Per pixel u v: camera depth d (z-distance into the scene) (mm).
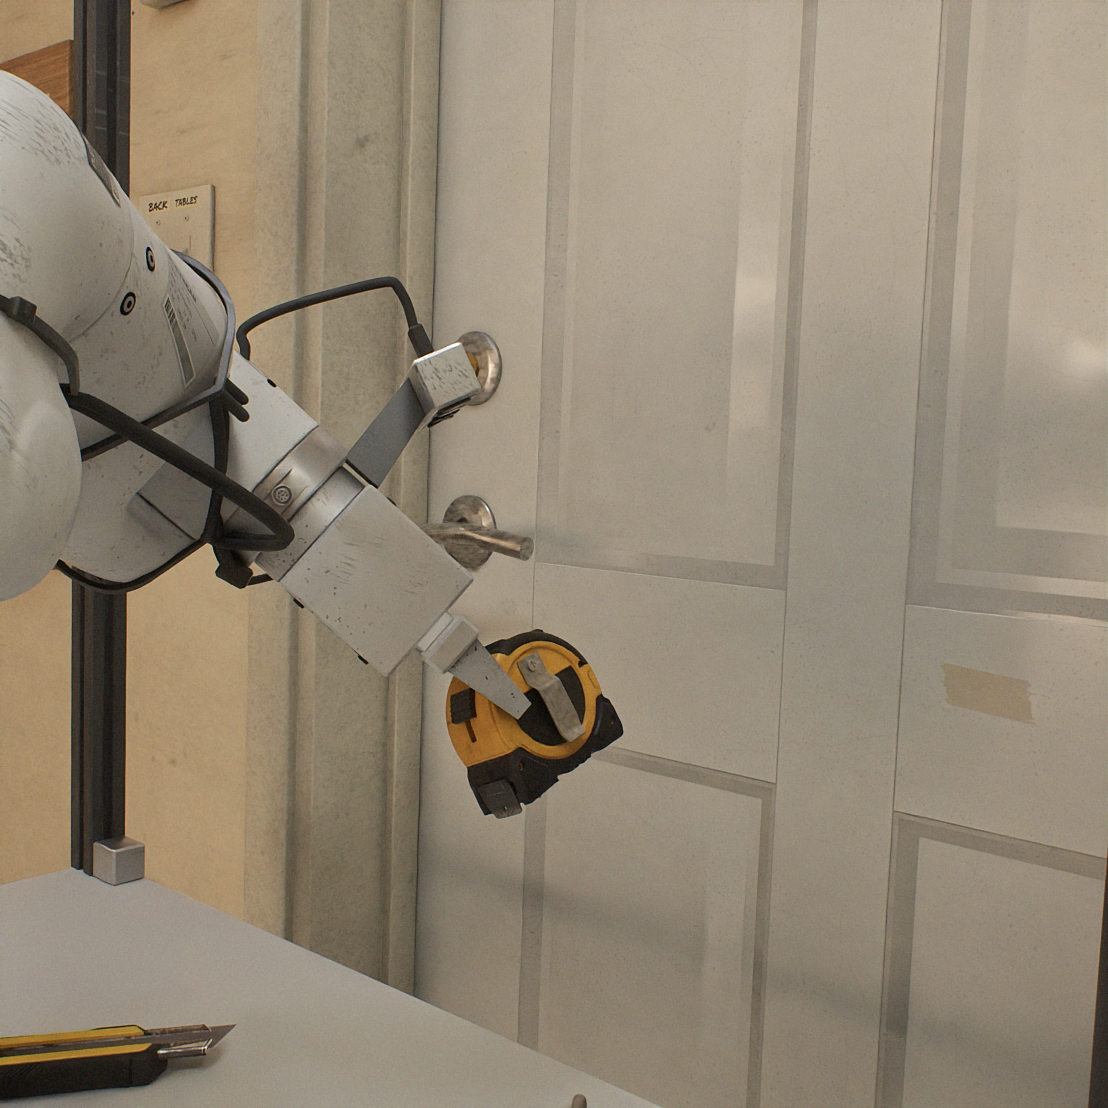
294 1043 707
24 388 356
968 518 822
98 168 395
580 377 1026
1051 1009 796
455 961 1140
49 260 368
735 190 920
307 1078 669
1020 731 799
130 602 1257
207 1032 684
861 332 858
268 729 1093
